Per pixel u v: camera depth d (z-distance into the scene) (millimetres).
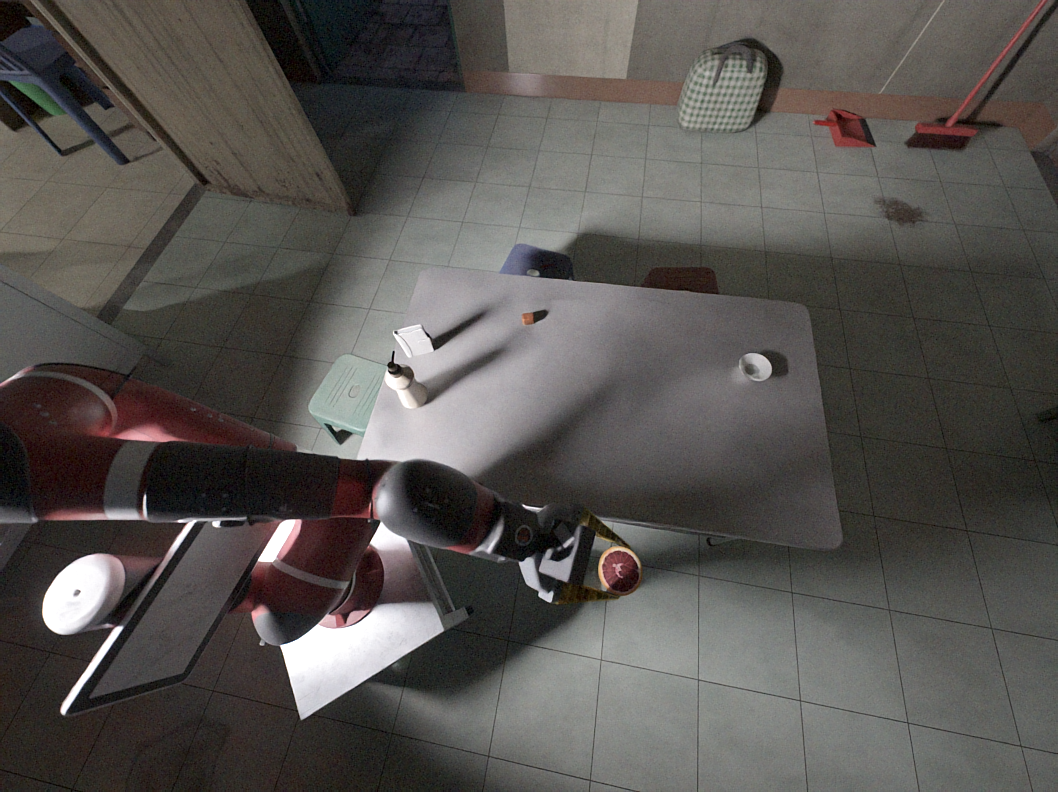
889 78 2030
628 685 1191
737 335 1065
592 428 973
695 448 943
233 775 1139
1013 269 1753
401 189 2106
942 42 1876
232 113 1681
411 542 1064
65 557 1401
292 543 667
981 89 2008
